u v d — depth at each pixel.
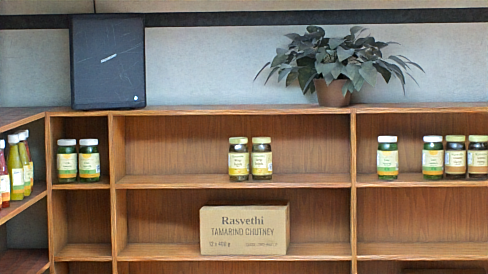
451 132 4.941
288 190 5.002
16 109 4.887
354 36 4.757
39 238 5.092
